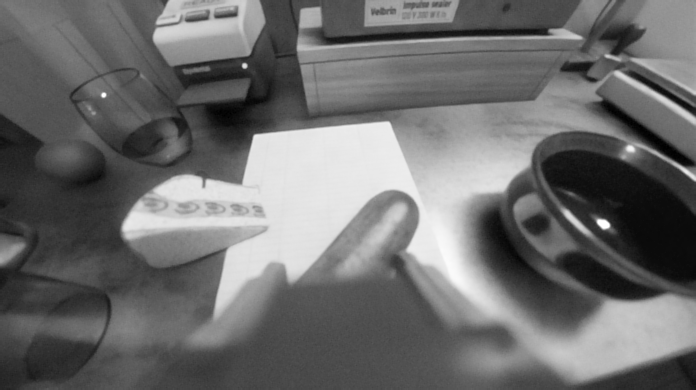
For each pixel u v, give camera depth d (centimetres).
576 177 18.1
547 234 13.0
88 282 17.6
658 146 24.8
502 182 22.2
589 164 16.6
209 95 27.6
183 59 27.0
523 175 15.9
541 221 13.3
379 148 26.1
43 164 20.7
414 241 18.6
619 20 47.5
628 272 9.5
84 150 22.5
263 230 19.4
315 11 33.8
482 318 6.3
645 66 24.7
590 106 30.6
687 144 21.6
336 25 21.7
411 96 29.4
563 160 17.1
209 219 16.1
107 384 13.2
